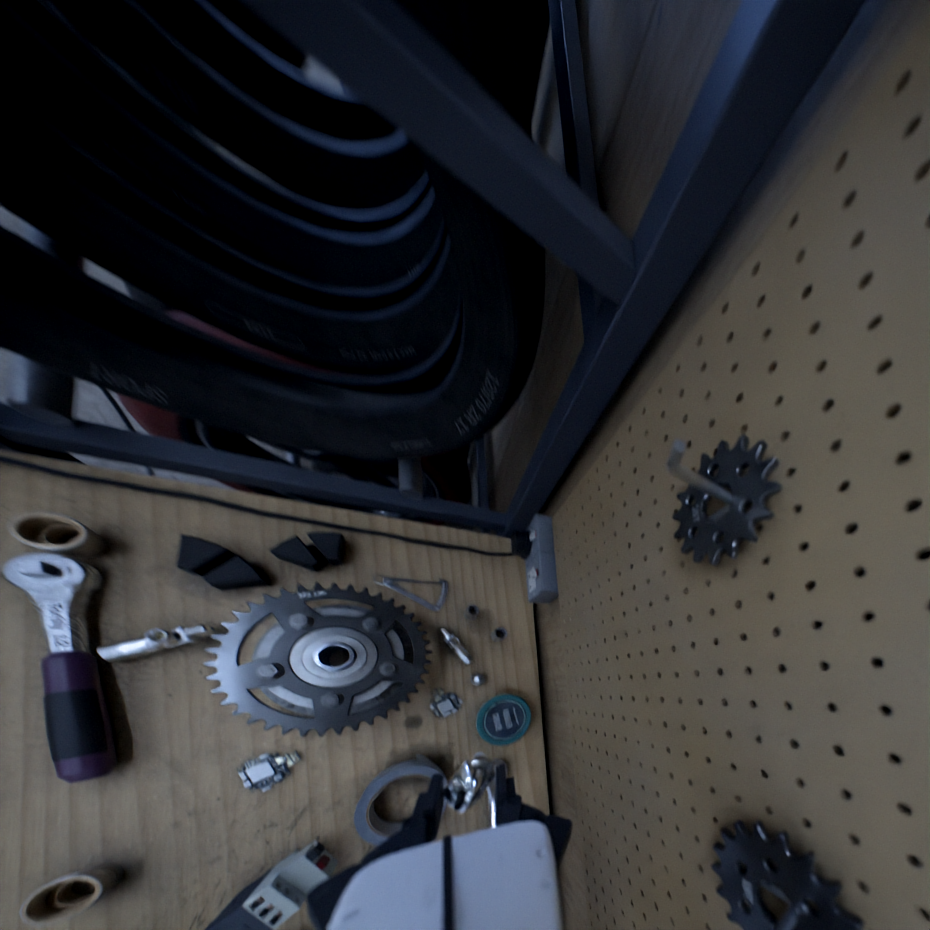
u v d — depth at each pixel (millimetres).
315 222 460
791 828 191
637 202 321
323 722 369
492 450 961
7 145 271
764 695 202
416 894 137
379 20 143
